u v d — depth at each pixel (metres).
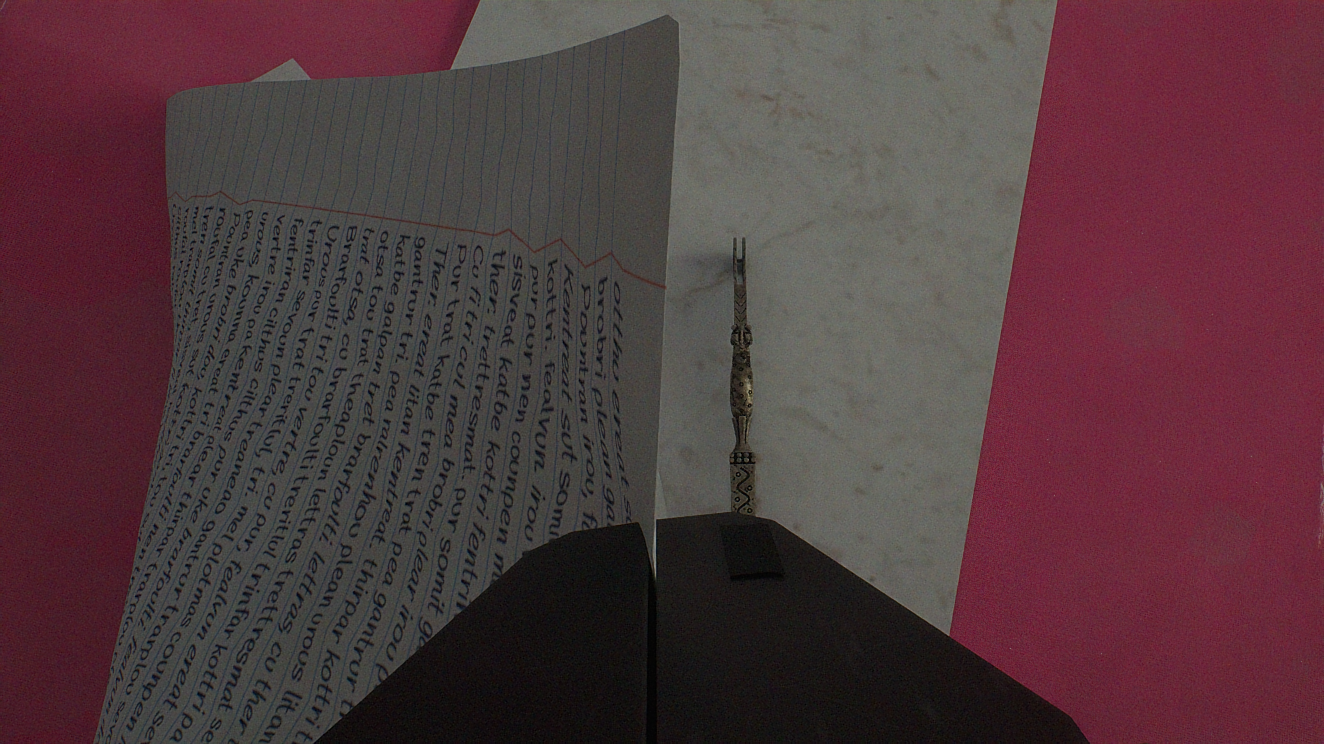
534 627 0.113
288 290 0.259
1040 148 0.404
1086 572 0.344
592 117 0.159
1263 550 0.350
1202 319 0.381
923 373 0.363
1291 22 0.434
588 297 0.158
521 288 0.188
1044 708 0.090
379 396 0.224
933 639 0.104
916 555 0.339
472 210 0.208
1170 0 0.435
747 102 0.400
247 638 0.223
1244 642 0.338
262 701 0.213
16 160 0.366
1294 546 0.351
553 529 0.171
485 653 0.108
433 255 0.219
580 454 0.164
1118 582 0.343
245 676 0.218
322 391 0.239
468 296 0.205
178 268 0.306
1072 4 0.431
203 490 0.253
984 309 0.373
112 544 0.329
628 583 0.122
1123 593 0.342
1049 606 0.339
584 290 0.160
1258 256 0.392
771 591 0.117
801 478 0.347
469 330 0.202
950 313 0.372
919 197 0.389
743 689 0.097
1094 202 0.396
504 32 0.406
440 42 0.407
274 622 0.221
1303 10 0.436
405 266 0.226
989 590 0.340
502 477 0.185
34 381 0.343
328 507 0.225
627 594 0.119
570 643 0.109
